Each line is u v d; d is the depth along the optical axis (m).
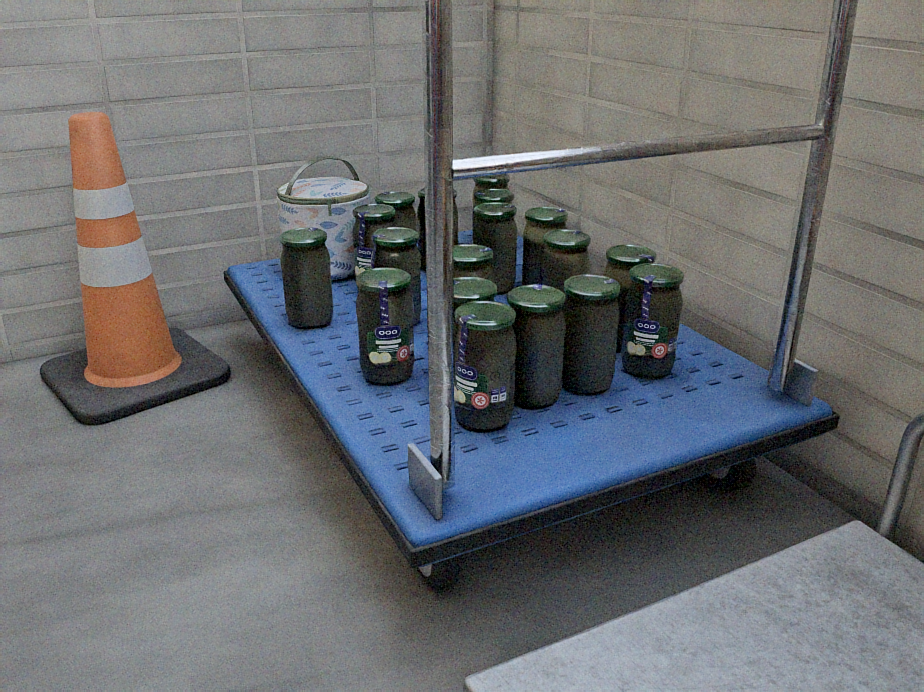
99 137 1.235
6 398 1.363
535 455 0.904
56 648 0.855
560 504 0.842
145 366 1.368
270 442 1.239
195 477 1.153
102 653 0.850
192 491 1.122
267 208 1.603
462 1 1.617
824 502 1.096
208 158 1.515
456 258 1.086
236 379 1.429
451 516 0.804
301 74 1.532
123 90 1.404
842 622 0.749
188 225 1.546
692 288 1.273
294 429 1.274
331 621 0.898
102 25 1.350
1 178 1.369
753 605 0.772
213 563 0.985
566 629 0.887
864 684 0.681
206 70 1.453
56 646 0.858
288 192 1.351
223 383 1.415
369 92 1.605
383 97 1.621
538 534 1.038
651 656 0.715
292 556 0.998
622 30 1.302
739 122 1.117
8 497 1.104
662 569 0.976
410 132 1.676
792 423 0.979
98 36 1.354
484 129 1.749
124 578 0.958
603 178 1.429
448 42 0.640
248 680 0.821
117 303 1.317
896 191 0.919
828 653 0.714
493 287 0.983
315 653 0.855
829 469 1.089
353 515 1.074
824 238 1.025
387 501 0.834
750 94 1.088
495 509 0.816
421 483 0.815
